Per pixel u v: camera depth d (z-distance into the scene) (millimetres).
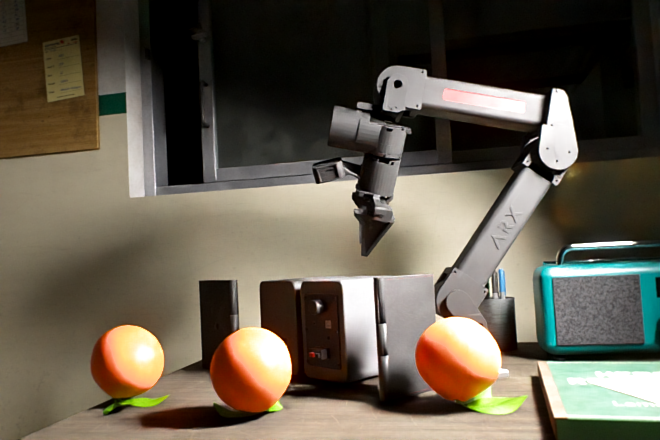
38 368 1421
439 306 861
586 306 944
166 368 1350
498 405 685
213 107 1439
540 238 1188
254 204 1321
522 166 889
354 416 694
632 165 1157
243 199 1327
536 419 645
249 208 1323
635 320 931
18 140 1443
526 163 875
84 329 1399
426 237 1237
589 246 984
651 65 1259
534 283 1010
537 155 871
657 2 1224
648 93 1258
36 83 1438
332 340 874
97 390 1385
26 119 1440
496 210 877
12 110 1450
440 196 1234
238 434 645
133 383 780
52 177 1434
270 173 1397
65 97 1419
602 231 1164
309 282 917
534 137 935
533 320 1185
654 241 968
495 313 1093
